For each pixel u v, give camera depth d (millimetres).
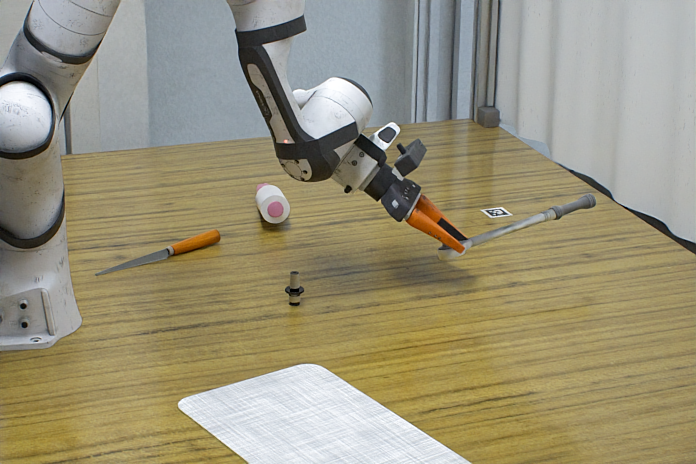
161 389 2184
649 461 2011
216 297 2493
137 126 3425
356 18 4323
